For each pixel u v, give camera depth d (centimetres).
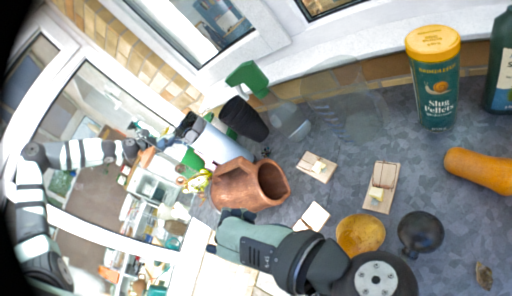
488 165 21.4
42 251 12.0
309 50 47.7
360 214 29.8
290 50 50.4
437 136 33.0
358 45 38.5
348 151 42.6
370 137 41.4
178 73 70.5
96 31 44.7
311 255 14.2
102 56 58.6
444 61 20.6
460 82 35.3
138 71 66.5
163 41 54.9
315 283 13.5
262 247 16.1
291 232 17.1
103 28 43.2
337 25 40.3
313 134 51.2
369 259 12.4
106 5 36.8
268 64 57.2
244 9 39.3
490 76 23.3
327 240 14.9
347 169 40.3
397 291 9.8
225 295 104.5
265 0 37.8
